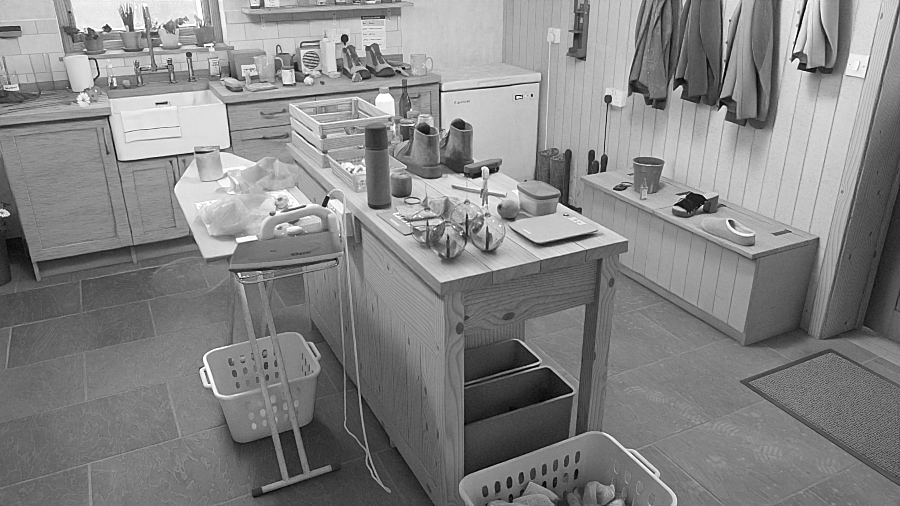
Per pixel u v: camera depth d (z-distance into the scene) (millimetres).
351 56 4293
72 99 3762
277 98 3991
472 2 4942
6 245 3757
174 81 4172
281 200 2197
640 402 2768
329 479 2384
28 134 3510
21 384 2907
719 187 3567
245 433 2536
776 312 3161
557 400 2250
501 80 4569
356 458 2480
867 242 3073
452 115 4527
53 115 3491
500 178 2538
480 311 1902
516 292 1936
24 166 3552
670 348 3132
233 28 4300
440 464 2063
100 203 3776
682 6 3503
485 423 2153
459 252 1861
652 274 3573
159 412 2729
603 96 4249
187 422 2670
